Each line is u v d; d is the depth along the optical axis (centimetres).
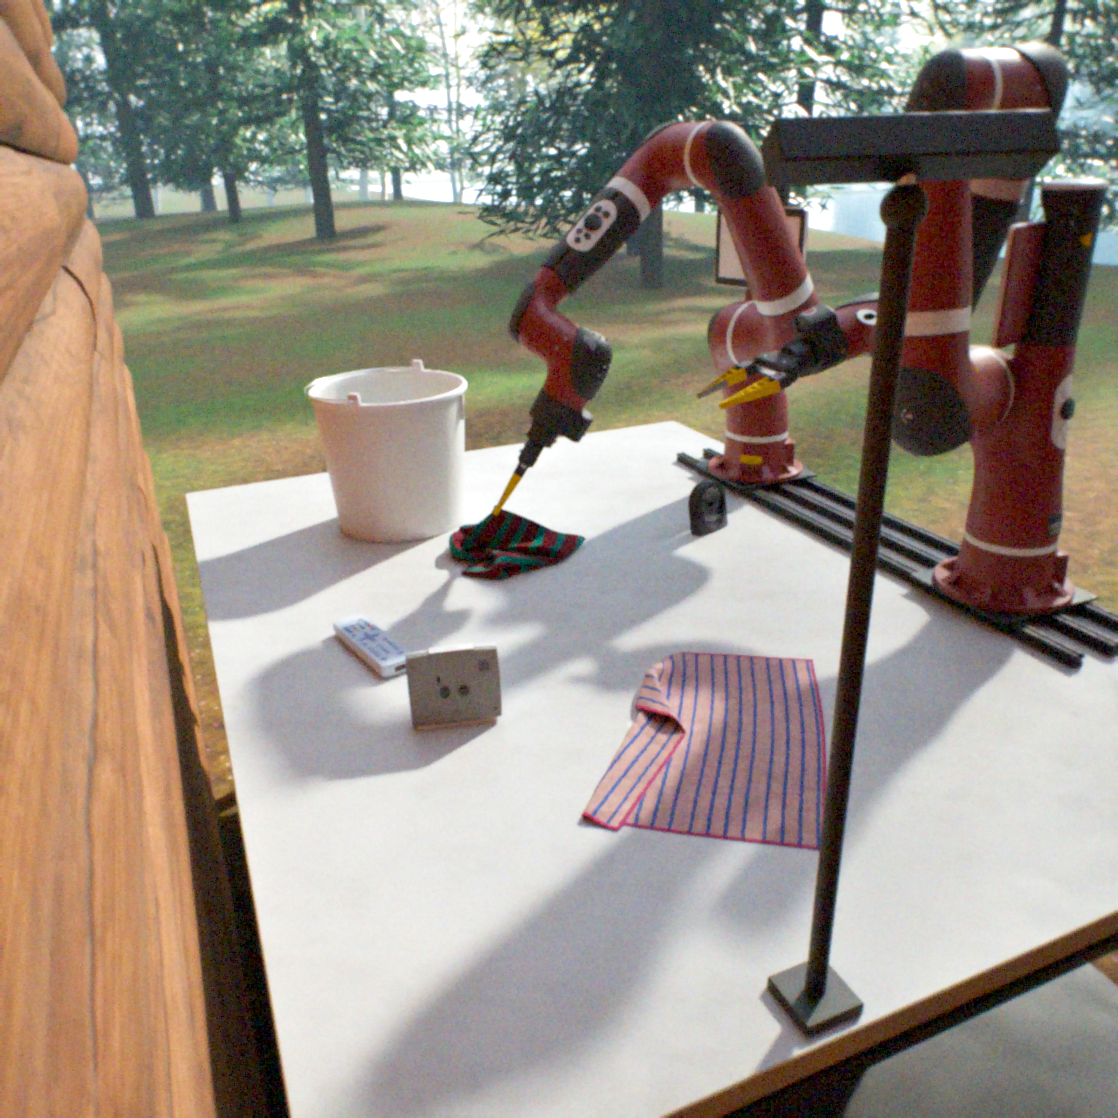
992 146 52.0
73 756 49.5
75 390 80.4
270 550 179.7
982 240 131.4
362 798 108.2
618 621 147.7
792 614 148.1
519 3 1065.2
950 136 51.8
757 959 84.8
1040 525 138.3
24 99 98.7
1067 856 95.9
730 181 151.9
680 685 128.7
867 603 63.9
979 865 95.1
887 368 57.1
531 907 91.6
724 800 105.7
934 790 106.4
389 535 180.4
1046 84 116.5
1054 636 138.8
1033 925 87.6
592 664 135.3
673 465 221.4
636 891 93.2
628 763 111.9
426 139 1361.8
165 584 224.0
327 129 1438.2
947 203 115.7
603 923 89.4
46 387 68.5
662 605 152.4
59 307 105.2
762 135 1212.9
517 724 121.5
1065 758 111.2
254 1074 136.3
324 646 142.9
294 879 96.2
